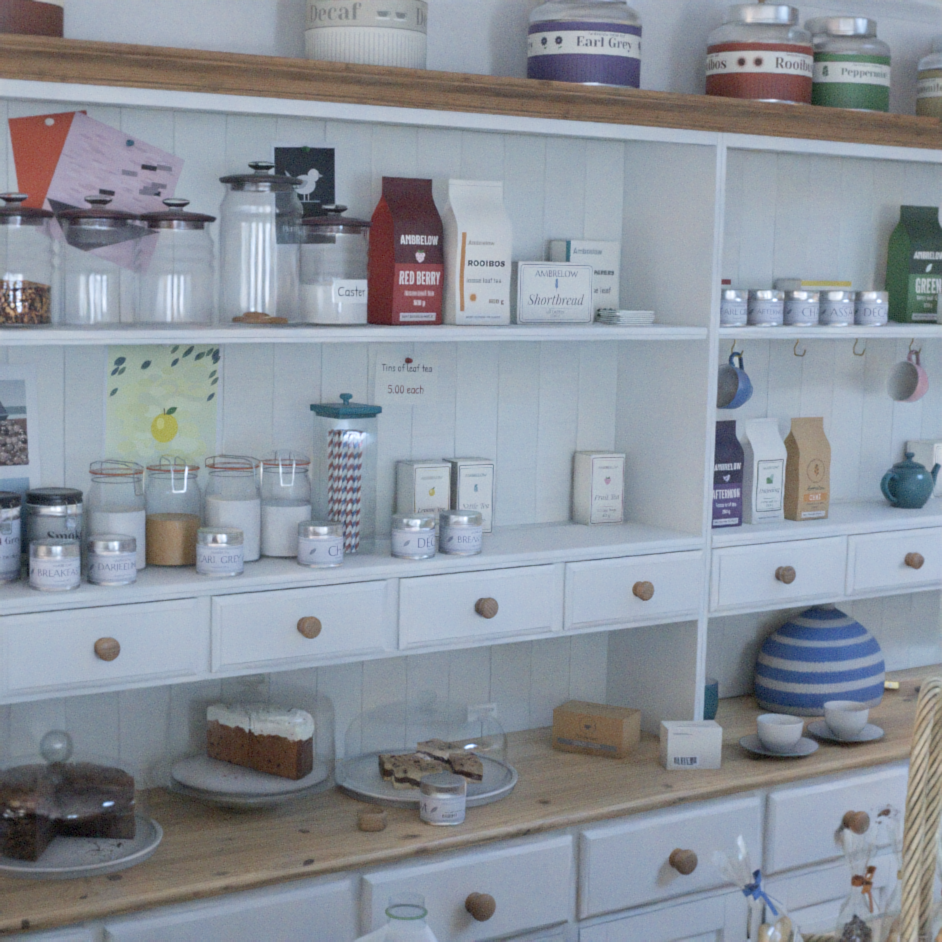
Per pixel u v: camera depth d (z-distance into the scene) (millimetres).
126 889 2577
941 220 3996
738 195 3651
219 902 2656
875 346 3922
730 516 3455
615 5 3096
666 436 3416
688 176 3331
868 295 3571
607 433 3529
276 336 2812
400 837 2841
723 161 3275
